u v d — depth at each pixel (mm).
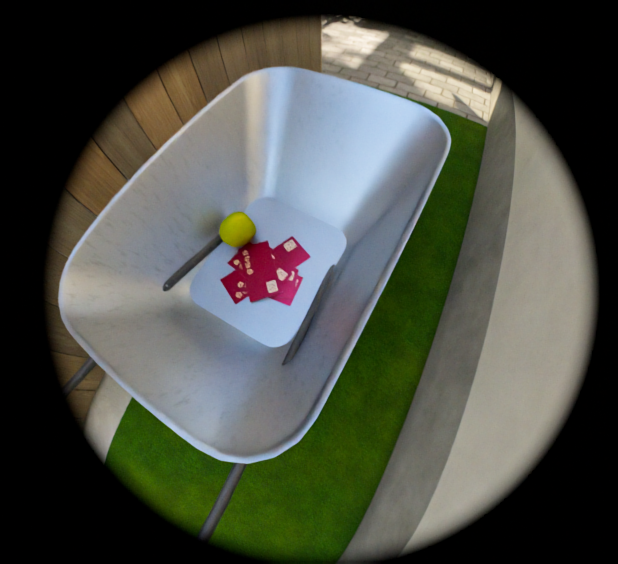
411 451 686
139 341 448
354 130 622
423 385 836
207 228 675
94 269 472
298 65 1187
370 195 660
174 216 590
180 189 580
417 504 512
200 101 781
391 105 572
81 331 389
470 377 578
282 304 643
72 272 431
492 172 1002
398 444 799
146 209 530
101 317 447
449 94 1448
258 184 744
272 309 639
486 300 662
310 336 548
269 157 717
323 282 651
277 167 725
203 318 616
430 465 555
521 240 591
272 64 1008
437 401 686
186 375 431
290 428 347
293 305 642
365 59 1587
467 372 602
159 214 558
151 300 572
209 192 645
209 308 641
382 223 580
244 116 645
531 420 336
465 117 1368
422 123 557
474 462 417
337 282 617
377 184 645
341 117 621
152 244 567
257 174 734
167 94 654
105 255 487
